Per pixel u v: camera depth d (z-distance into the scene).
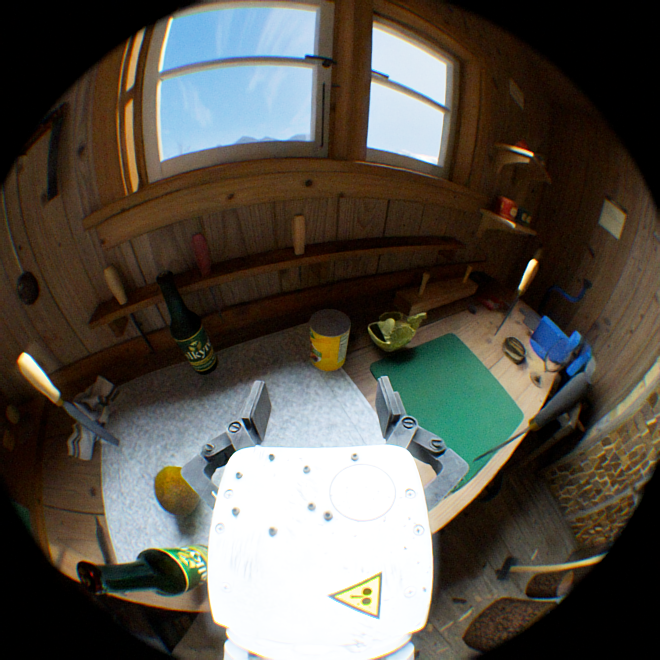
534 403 0.358
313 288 0.551
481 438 0.315
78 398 0.263
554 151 0.408
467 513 0.758
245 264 0.393
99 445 0.245
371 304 0.611
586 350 0.307
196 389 0.381
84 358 0.331
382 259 0.602
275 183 0.337
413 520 0.061
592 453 0.402
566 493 0.502
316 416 0.359
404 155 0.458
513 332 0.553
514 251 0.982
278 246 0.448
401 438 0.108
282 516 0.065
